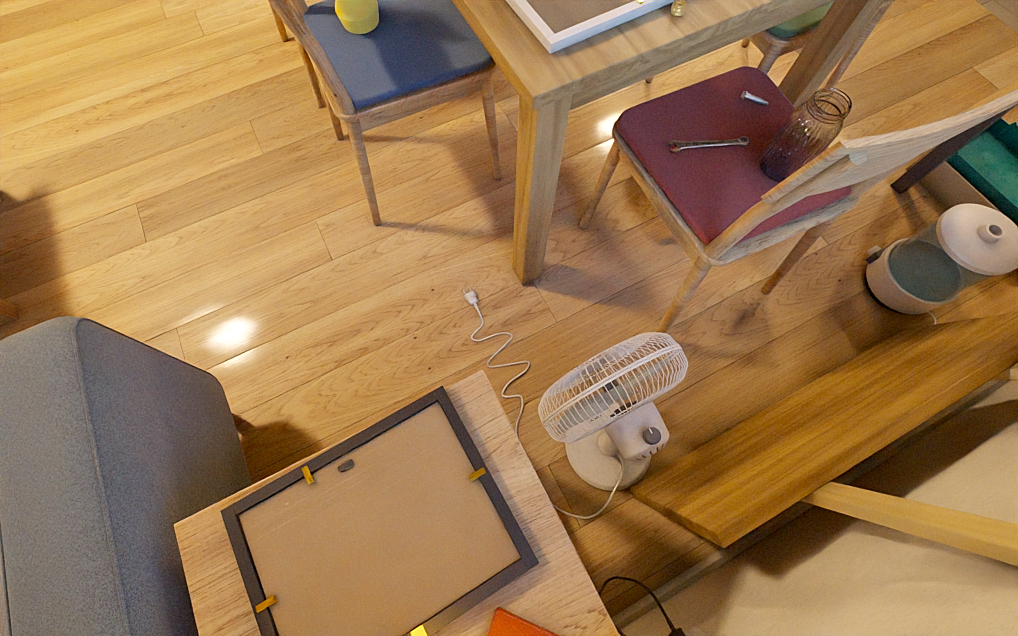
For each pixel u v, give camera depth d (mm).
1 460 666
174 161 1604
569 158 1595
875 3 1010
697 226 964
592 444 1215
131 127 1663
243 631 618
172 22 1862
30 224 1514
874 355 1251
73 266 1456
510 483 684
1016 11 1845
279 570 633
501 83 1726
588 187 1550
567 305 1393
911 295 1284
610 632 614
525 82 723
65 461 663
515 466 693
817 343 1342
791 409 1171
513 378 1306
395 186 1558
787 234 978
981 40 1788
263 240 1485
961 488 822
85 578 608
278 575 631
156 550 683
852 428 925
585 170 1576
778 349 1337
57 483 651
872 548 788
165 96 1716
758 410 1273
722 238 895
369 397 1295
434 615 615
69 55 1798
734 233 859
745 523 813
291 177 1575
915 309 1316
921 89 1698
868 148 598
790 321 1368
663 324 1237
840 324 1363
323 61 971
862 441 861
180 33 1838
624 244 1469
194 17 1871
